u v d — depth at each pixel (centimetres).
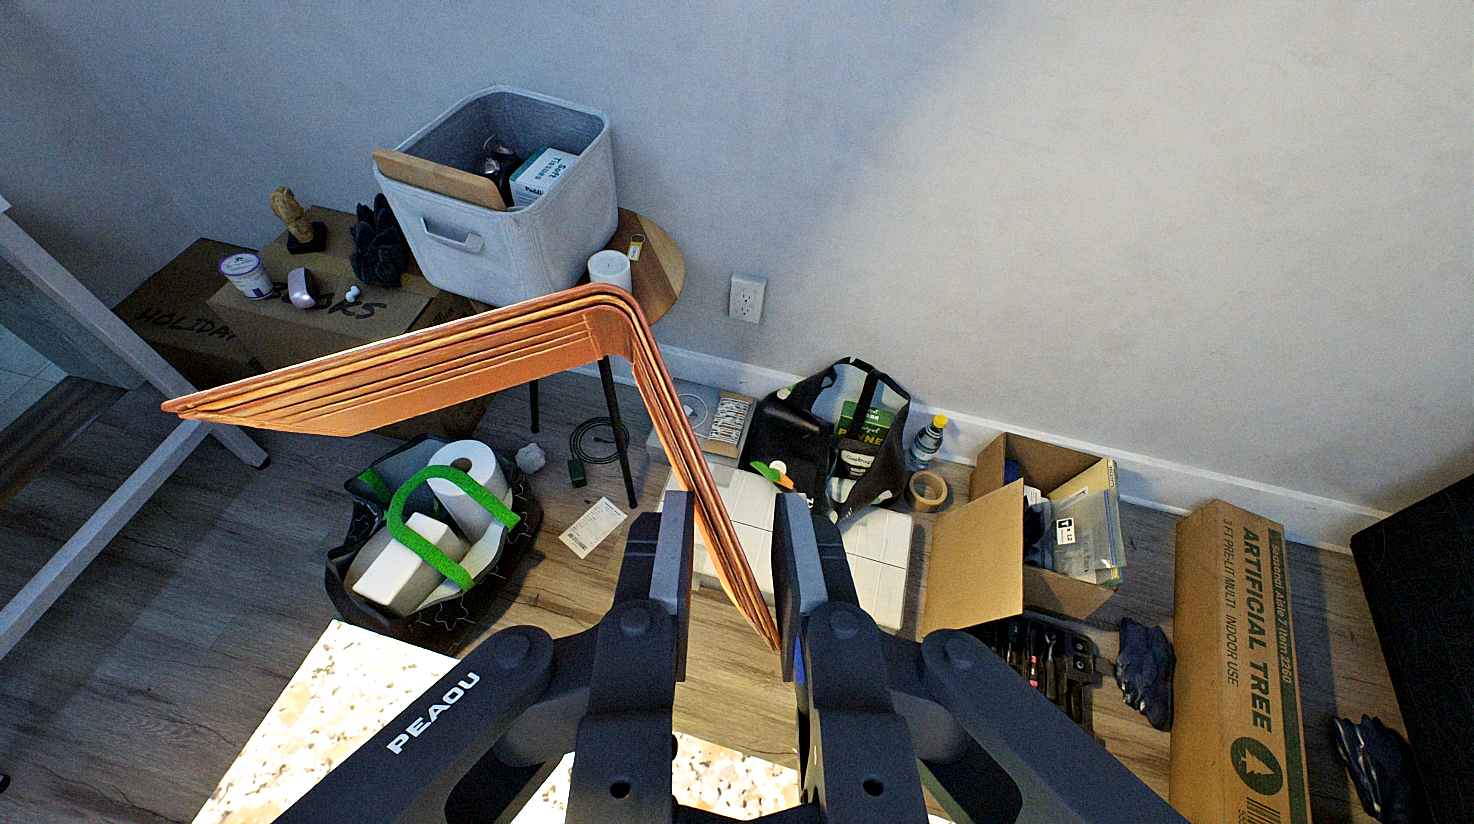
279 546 130.8
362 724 34.9
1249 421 130.6
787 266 124.3
